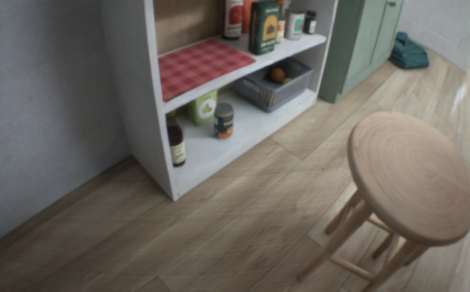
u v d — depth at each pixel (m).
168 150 0.709
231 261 0.725
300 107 1.173
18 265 0.614
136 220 0.800
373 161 0.394
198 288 0.662
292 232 0.796
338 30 1.058
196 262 0.718
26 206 0.719
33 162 0.680
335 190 0.911
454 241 0.287
